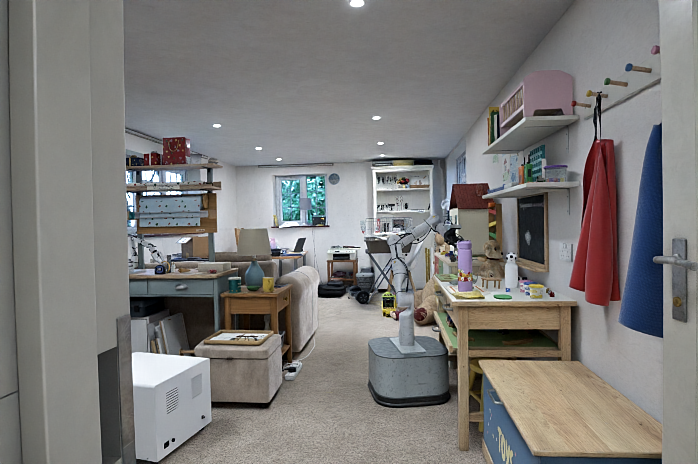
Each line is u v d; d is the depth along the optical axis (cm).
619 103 160.3
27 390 16.8
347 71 287.5
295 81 305.7
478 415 205.3
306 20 213.4
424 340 290.9
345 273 698.5
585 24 186.6
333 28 222.9
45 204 16.9
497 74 298.0
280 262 722.8
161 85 307.3
